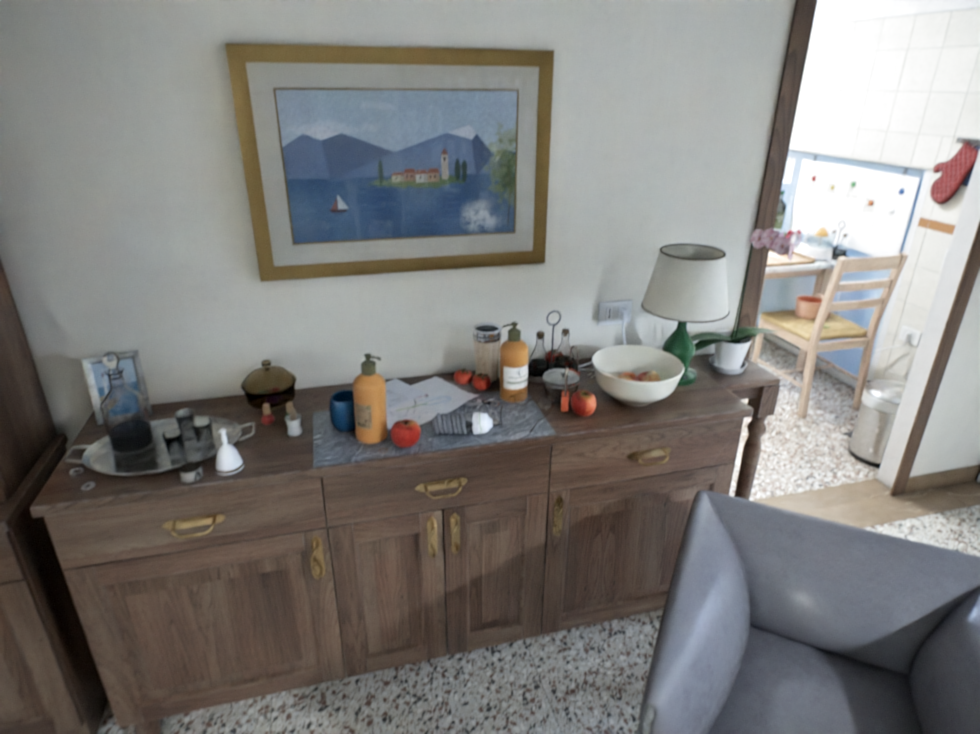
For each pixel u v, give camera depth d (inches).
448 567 67.98
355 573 64.99
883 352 140.31
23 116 56.44
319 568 63.45
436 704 72.94
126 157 59.81
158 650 62.45
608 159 72.49
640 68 69.26
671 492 72.69
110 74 56.89
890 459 112.21
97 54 56.05
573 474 67.35
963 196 119.31
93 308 64.39
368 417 60.85
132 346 66.91
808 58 152.77
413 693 74.22
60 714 64.74
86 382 67.16
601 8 65.68
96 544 56.09
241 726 70.26
